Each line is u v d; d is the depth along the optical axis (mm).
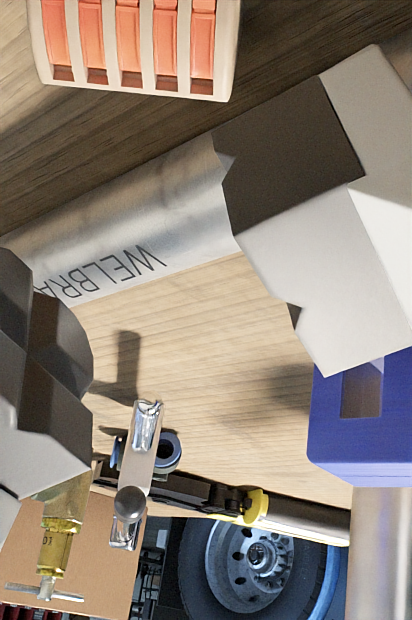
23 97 154
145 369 311
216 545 4211
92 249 157
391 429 192
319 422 207
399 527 335
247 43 130
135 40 114
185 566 4182
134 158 168
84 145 166
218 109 147
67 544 447
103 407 381
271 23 125
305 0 119
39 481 64
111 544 333
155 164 145
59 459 62
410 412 191
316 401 211
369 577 328
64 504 450
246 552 4260
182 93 120
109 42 114
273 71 135
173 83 121
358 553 337
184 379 316
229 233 136
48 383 63
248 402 332
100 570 652
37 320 68
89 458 64
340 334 53
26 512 615
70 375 68
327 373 57
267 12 122
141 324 263
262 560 3972
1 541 63
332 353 55
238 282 219
